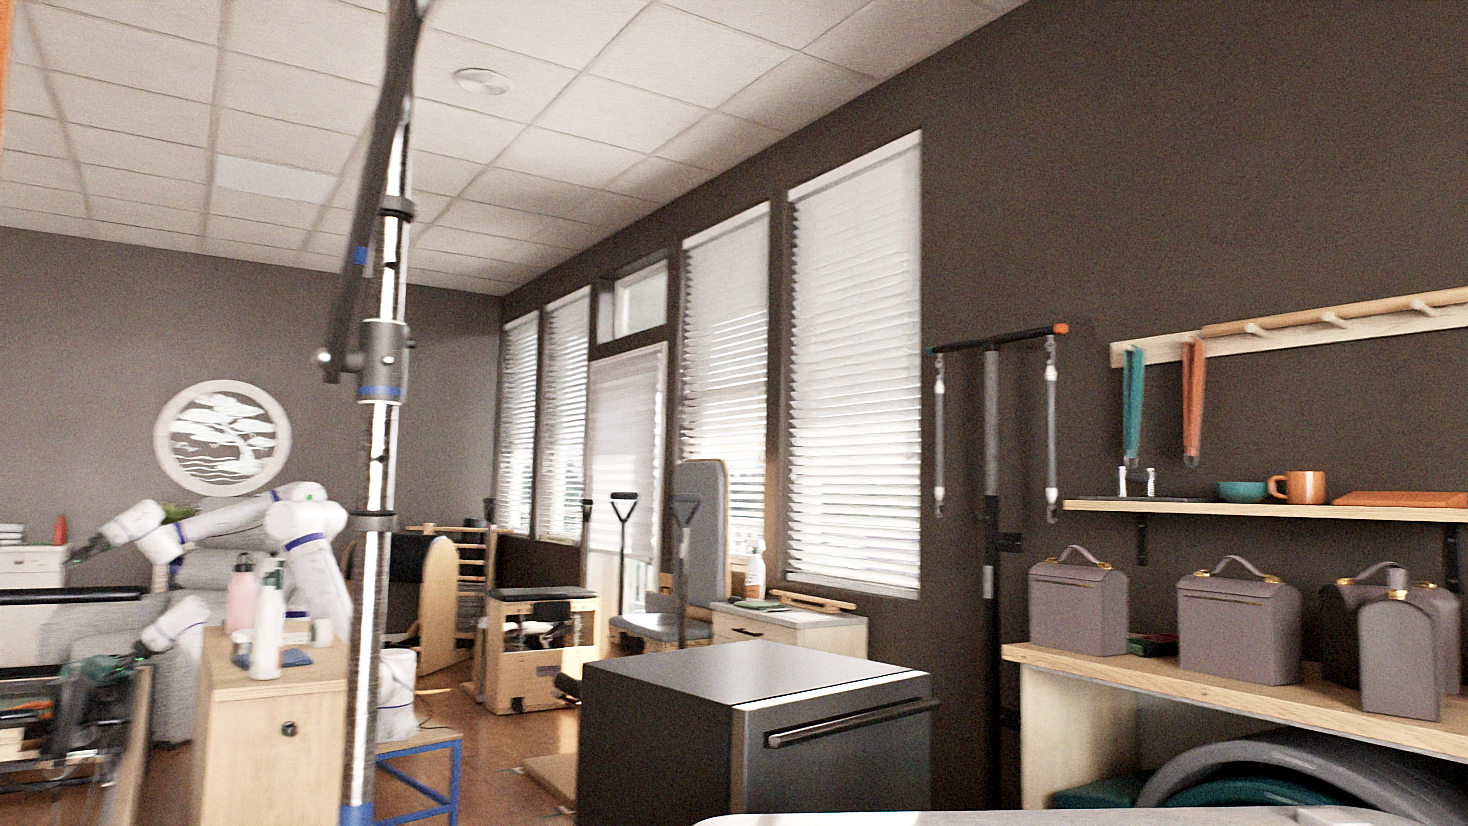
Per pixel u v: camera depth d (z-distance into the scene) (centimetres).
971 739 289.9
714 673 198.4
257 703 189.7
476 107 383.5
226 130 415.5
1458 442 184.9
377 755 289.6
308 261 656.4
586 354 600.1
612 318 585.6
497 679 481.4
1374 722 150.0
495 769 387.9
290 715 192.8
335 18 313.1
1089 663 196.8
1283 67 220.1
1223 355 226.7
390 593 694.4
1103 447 255.8
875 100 353.3
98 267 607.5
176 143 431.8
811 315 389.1
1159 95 248.2
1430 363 190.0
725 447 447.5
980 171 303.3
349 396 687.6
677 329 484.6
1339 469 203.5
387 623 691.8
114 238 606.9
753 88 359.4
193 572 473.4
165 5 307.3
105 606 437.5
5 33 76.5
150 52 341.3
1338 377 204.9
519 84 360.8
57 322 593.5
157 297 624.6
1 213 555.0
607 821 194.6
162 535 350.1
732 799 166.4
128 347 613.7
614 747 194.8
